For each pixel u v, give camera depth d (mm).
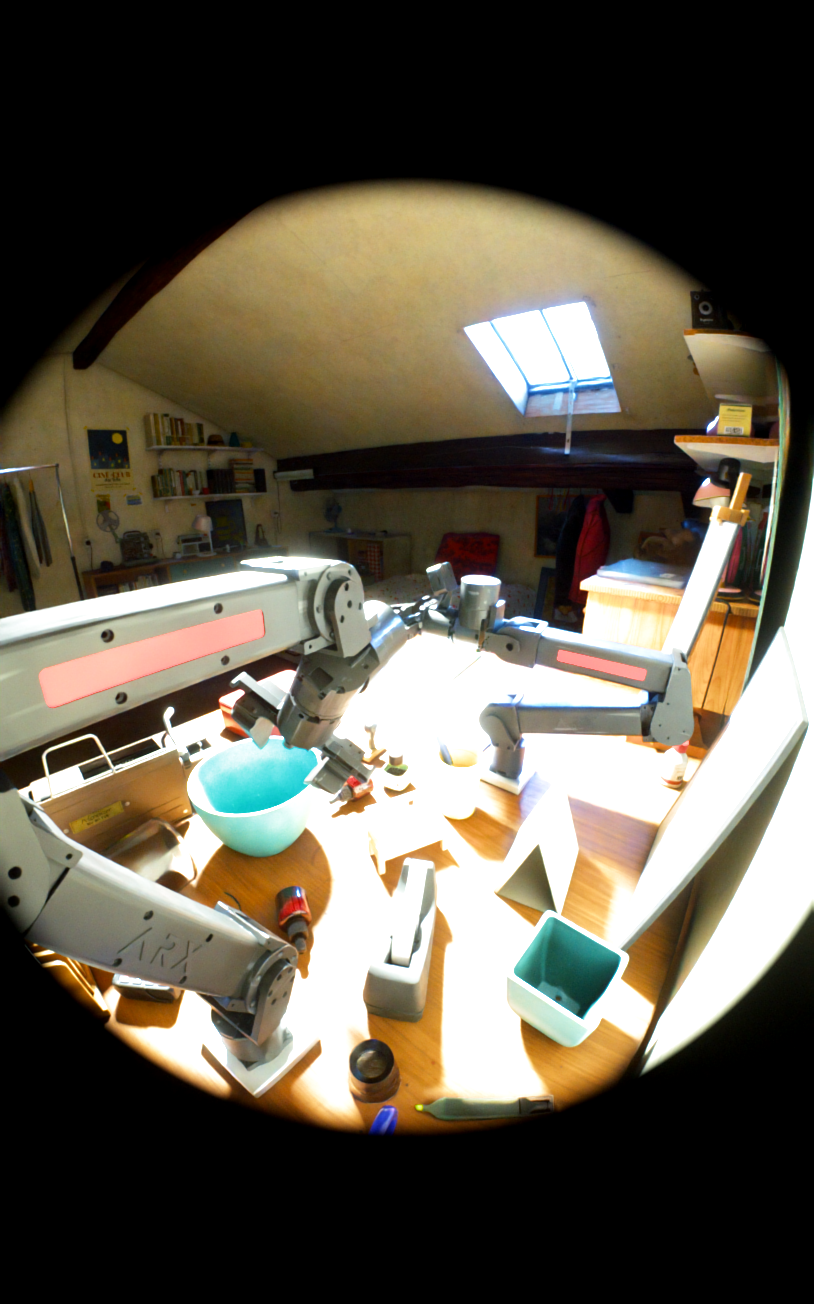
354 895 521
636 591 1013
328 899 515
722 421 865
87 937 176
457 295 1659
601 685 1099
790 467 654
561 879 503
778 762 268
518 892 520
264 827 504
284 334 2214
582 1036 301
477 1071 329
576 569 2782
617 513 3135
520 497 3608
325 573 287
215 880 535
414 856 582
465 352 2032
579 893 515
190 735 698
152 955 212
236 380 2861
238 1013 311
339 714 364
